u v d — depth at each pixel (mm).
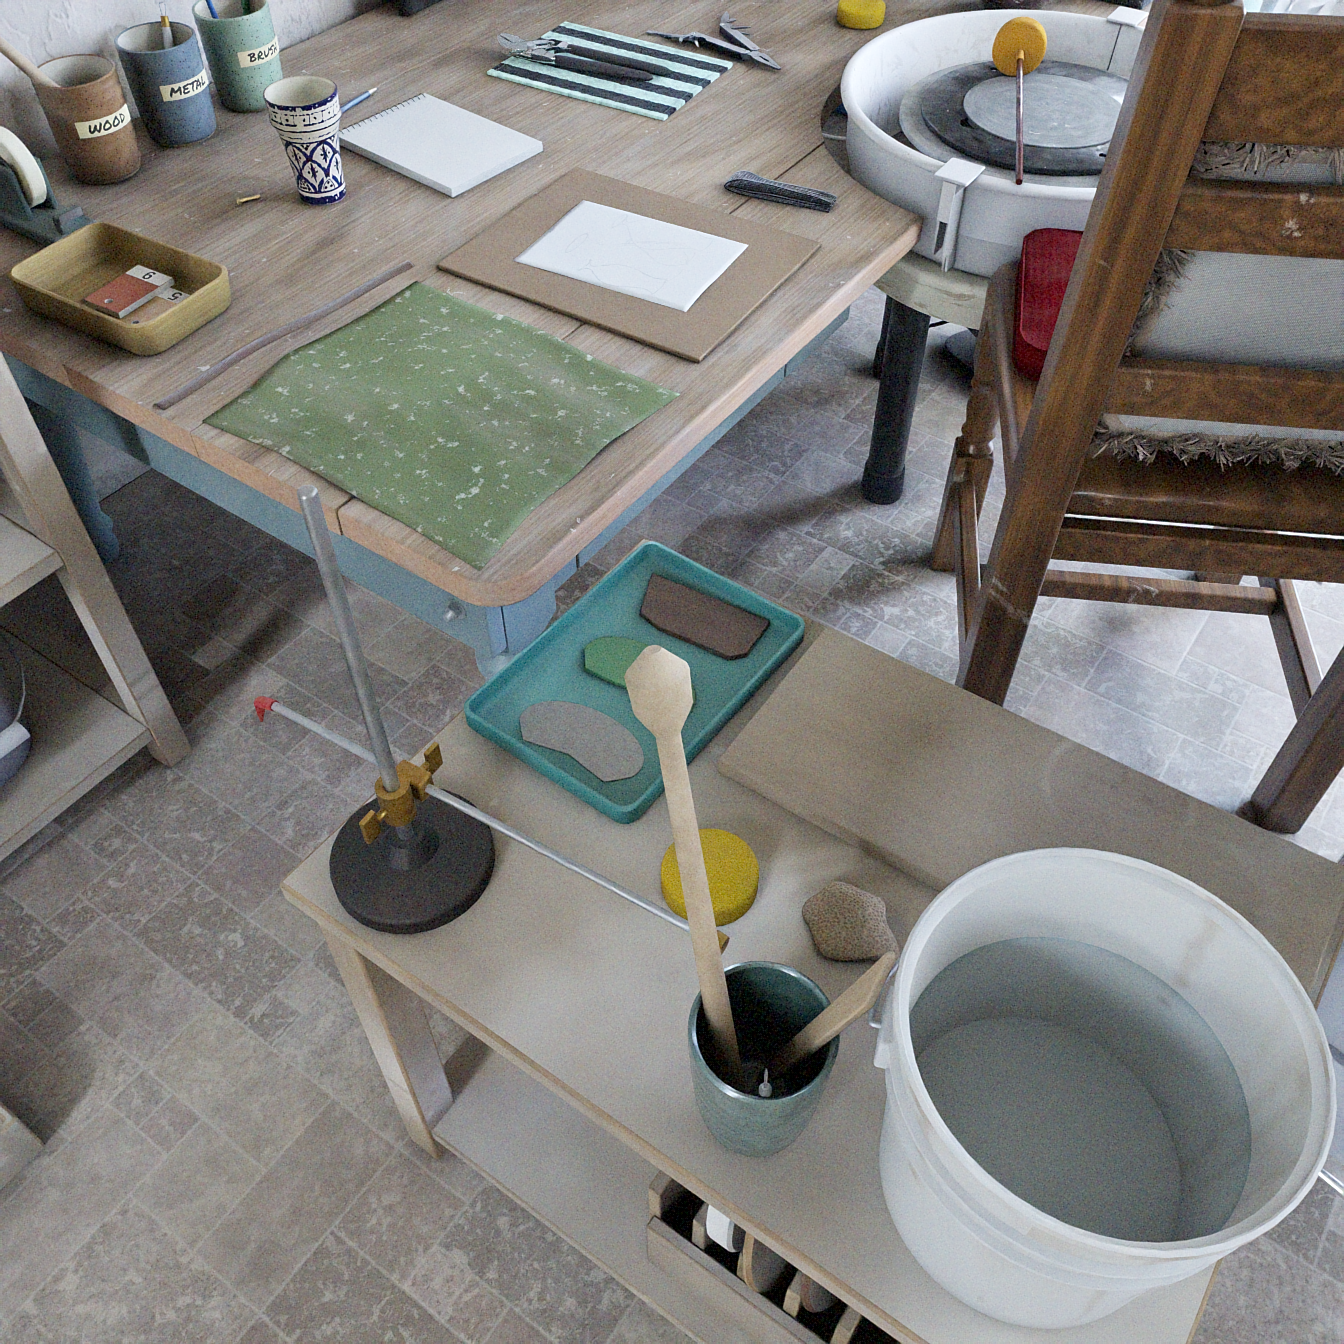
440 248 1343
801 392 1966
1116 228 869
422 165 1444
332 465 1093
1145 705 1534
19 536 1211
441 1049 1236
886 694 911
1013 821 836
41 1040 1242
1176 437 1101
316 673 1569
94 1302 1081
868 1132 712
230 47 1493
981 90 1544
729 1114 641
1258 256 930
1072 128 1475
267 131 1528
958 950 647
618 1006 764
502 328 1239
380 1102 1200
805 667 929
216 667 1576
